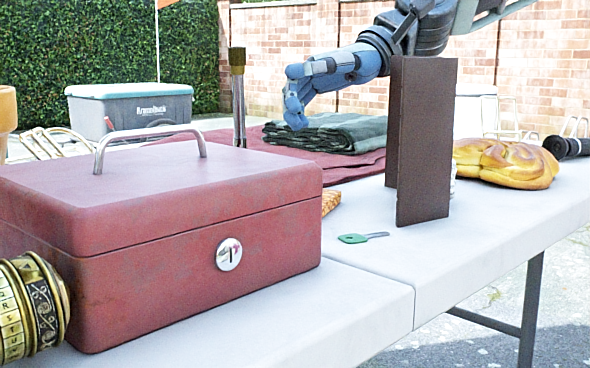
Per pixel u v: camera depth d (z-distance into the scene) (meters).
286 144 0.942
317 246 0.447
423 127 0.550
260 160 0.442
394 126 0.700
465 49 5.589
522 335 0.999
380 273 0.449
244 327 0.357
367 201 0.653
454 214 0.604
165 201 0.340
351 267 0.456
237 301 0.393
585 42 4.882
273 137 0.953
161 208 0.337
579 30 4.900
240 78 0.618
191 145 0.507
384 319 0.401
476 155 0.754
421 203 0.567
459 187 0.722
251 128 1.025
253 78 7.769
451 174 0.612
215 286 0.377
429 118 0.552
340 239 0.519
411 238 0.526
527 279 0.978
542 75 5.168
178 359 0.320
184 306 0.361
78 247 0.307
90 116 4.075
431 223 0.572
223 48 8.035
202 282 0.369
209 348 0.331
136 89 4.098
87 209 0.309
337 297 0.400
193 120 7.372
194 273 0.363
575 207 0.665
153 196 0.337
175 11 7.522
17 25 6.136
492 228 0.558
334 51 0.681
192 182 0.368
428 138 0.556
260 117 7.723
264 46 7.531
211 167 0.415
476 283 0.502
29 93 6.356
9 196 0.360
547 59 5.117
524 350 1.000
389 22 0.707
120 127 4.055
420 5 0.651
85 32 6.677
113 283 0.322
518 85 5.330
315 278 0.433
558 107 5.116
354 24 6.493
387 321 0.404
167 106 4.300
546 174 0.720
